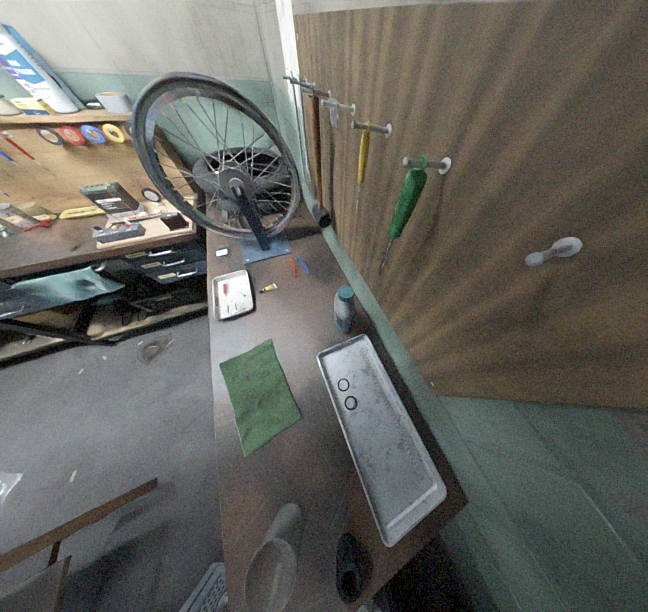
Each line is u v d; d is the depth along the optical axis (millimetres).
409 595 740
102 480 889
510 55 117
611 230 104
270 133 494
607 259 109
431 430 484
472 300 216
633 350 111
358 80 263
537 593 294
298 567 334
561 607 254
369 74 239
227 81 797
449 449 423
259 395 490
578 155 106
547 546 243
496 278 180
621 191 96
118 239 725
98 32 582
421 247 268
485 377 235
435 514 395
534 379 176
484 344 220
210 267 716
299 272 748
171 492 897
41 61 558
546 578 264
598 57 88
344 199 471
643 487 135
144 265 864
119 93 667
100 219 807
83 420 1010
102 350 1227
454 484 428
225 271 713
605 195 102
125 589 721
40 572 566
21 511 799
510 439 246
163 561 774
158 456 967
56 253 677
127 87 697
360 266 531
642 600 158
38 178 697
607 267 111
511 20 110
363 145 244
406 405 516
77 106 650
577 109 100
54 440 948
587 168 105
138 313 1243
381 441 462
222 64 752
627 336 112
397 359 549
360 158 259
